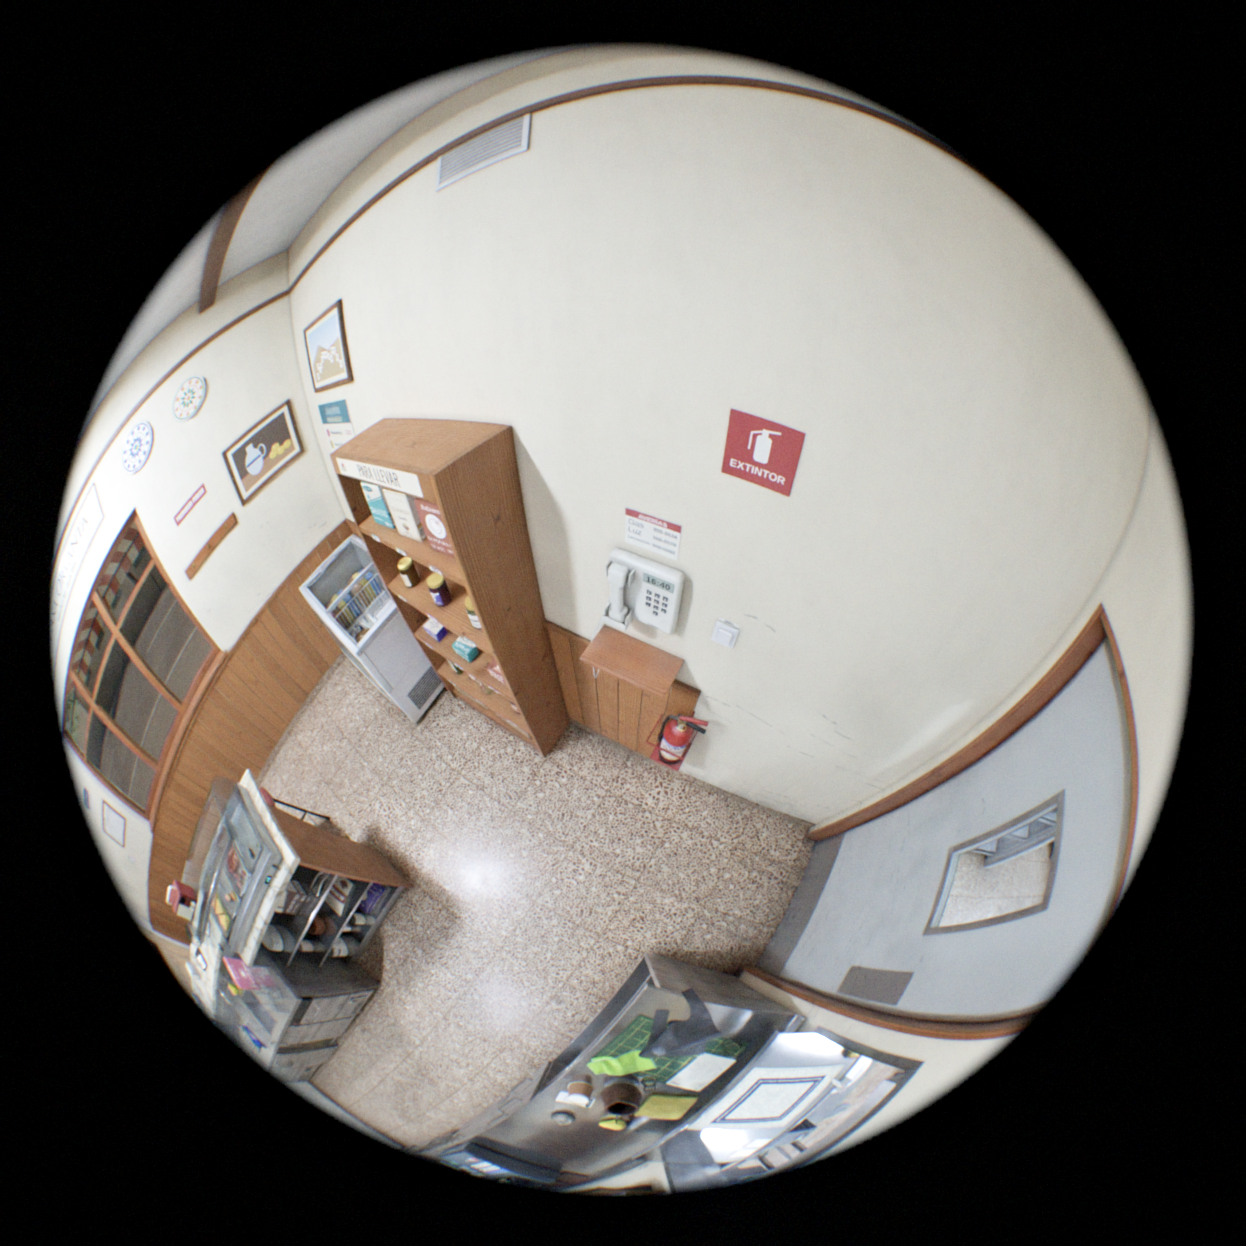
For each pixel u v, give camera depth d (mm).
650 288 501
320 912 930
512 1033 929
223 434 838
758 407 603
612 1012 1039
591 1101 302
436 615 1434
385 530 1224
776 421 605
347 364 956
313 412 1387
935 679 756
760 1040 496
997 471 359
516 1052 813
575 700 1991
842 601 801
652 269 464
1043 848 925
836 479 618
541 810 1941
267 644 1700
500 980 1206
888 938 589
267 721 1762
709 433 698
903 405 427
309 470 1634
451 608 1456
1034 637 456
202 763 1039
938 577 597
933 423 408
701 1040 506
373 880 1174
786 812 1809
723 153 170
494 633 1255
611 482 915
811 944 997
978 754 700
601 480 925
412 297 660
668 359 613
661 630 1164
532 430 903
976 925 267
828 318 394
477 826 1845
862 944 690
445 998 1029
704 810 1947
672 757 1570
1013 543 409
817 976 754
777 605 921
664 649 1295
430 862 1655
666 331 566
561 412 824
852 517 651
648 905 1592
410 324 748
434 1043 712
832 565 755
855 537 676
